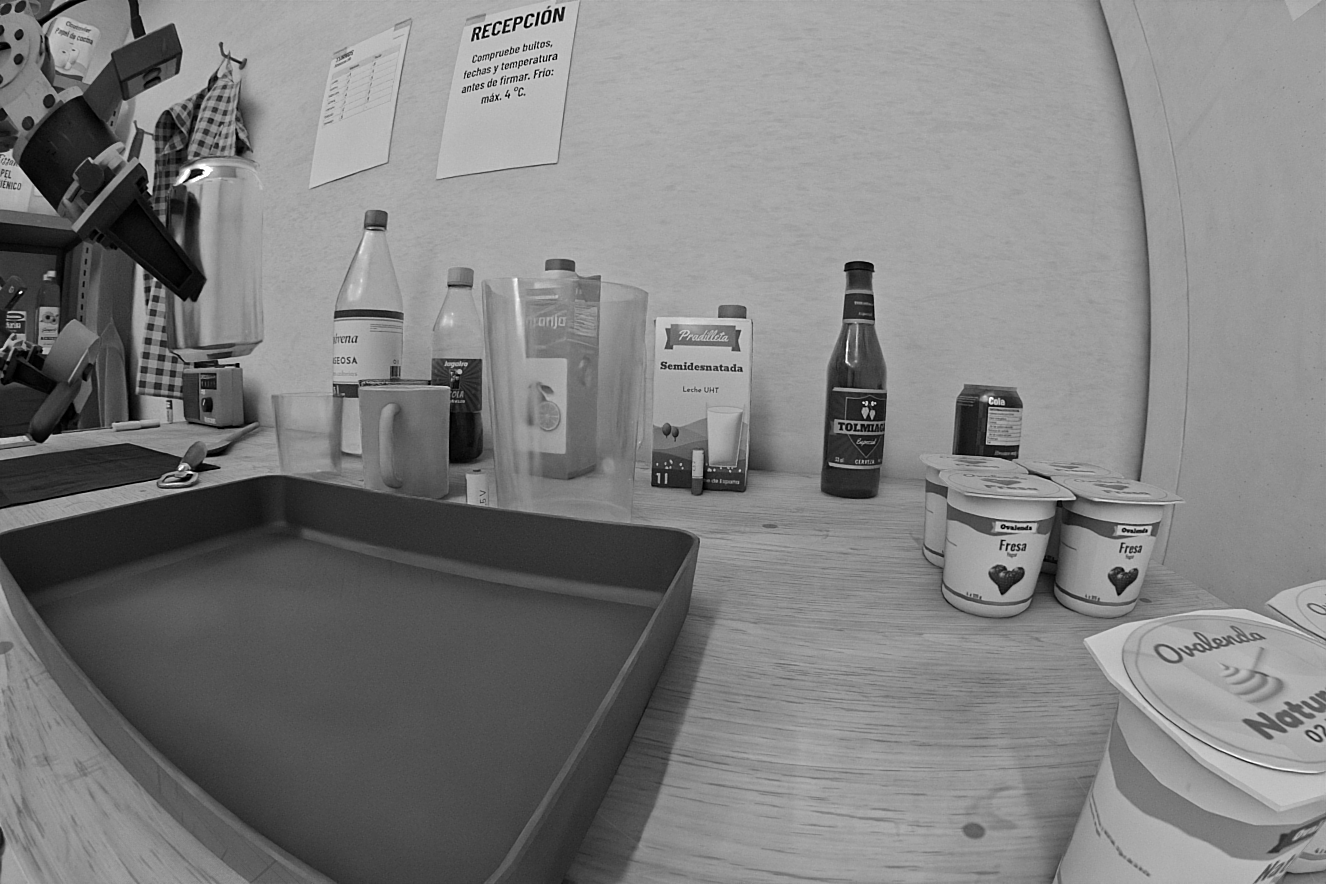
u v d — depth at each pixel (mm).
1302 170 200
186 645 144
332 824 89
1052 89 497
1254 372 300
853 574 291
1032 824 94
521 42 657
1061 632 198
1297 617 63
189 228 207
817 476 592
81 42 704
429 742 130
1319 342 214
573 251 664
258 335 260
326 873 73
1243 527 303
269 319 821
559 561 258
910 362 579
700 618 236
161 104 955
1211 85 287
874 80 555
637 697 138
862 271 476
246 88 828
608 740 109
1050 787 106
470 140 687
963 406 446
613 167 642
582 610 234
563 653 193
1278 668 50
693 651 205
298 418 814
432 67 699
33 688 80
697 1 595
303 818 87
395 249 733
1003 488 224
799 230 596
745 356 491
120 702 98
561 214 664
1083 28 468
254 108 820
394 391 384
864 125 565
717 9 590
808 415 612
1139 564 195
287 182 793
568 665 185
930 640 207
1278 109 207
